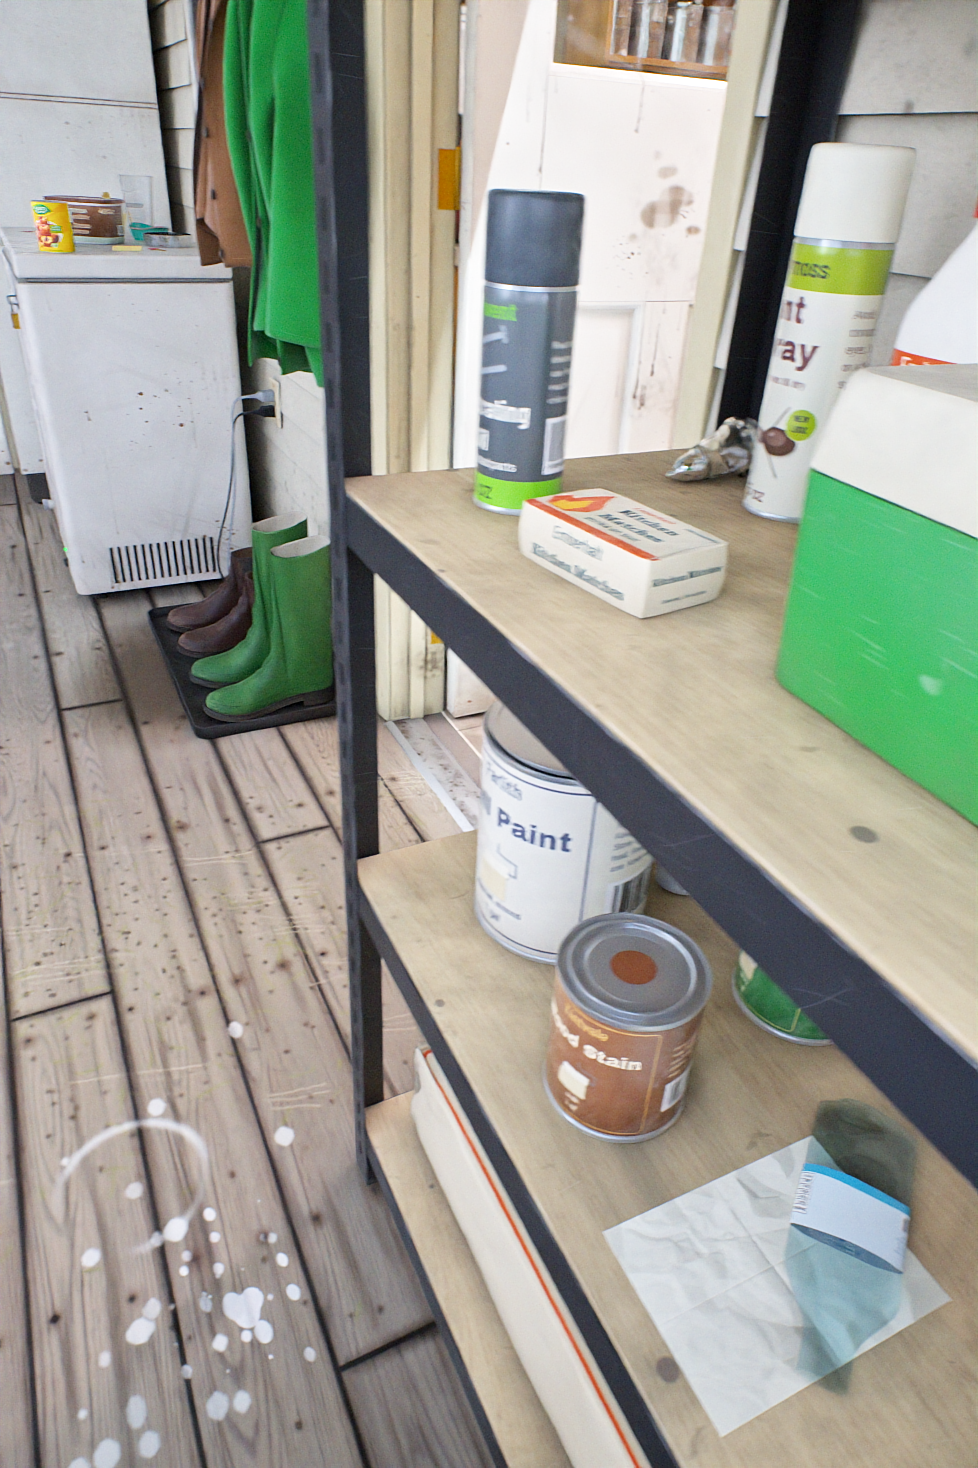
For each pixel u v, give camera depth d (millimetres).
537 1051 733
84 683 2161
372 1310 1017
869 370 388
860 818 369
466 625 541
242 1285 1033
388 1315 1013
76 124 2715
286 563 1924
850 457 390
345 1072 1279
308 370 1846
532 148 1567
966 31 629
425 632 2004
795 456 660
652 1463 532
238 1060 1287
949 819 371
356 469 730
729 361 835
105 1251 1057
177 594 2615
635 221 1710
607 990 632
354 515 689
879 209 579
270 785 1849
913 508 363
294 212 1577
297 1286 1034
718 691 454
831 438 399
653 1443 526
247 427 2767
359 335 682
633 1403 540
